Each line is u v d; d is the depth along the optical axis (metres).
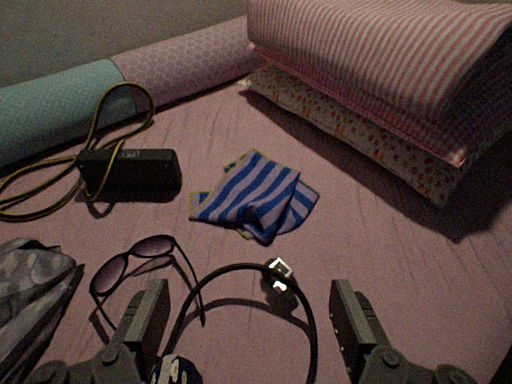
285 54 0.616
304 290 0.453
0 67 0.672
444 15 0.426
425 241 0.502
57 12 0.679
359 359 0.110
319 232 0.521
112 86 0.665
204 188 0.602
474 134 0.446
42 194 0.604
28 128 0.611
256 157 0.643
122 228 0.539
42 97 0.621
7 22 0.638
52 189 0.612
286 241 0.511
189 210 0.562
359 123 0.592
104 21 0.746
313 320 0.398
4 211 0.576
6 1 0.620
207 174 0.629
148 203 0.578
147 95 0.712
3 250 0.460
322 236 0.515
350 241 0.507
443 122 0.454
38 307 0.404
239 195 0.570
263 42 0.651
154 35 0.842
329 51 0.522
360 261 0.481
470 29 0.397
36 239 0.485
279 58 0.671
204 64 0.771
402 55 0.435
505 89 0.468
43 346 0.401
